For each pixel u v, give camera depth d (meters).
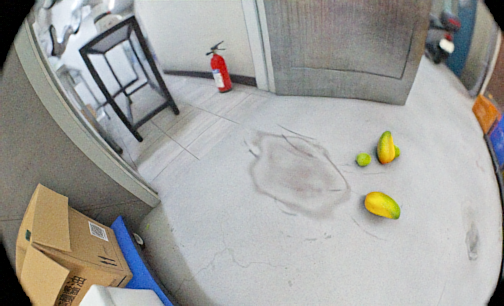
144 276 0.308
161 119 1.111
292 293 0.370
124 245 0.371
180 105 1.188
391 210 0.388
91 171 0.346
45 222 0.114
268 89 1.061
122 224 0.424
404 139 0.651
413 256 0.328
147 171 0.780
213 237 0.523
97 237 0.291
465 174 0.409
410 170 0.539
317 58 0.775
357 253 0.407
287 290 0.379
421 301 0.202
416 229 0.384
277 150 0.734
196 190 0.660
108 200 0.425
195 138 0.881
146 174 0.767
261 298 0.371
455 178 0.428
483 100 0.453
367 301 0.292
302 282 0.388
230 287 0.403
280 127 0.828
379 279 0.327
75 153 0.282
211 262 0.464
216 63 0.975
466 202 0.330
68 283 0.108
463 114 0.674
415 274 0.283
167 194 0.666
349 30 0.591
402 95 0.761
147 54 0.704
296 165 0.668
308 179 0.618
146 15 1.155
